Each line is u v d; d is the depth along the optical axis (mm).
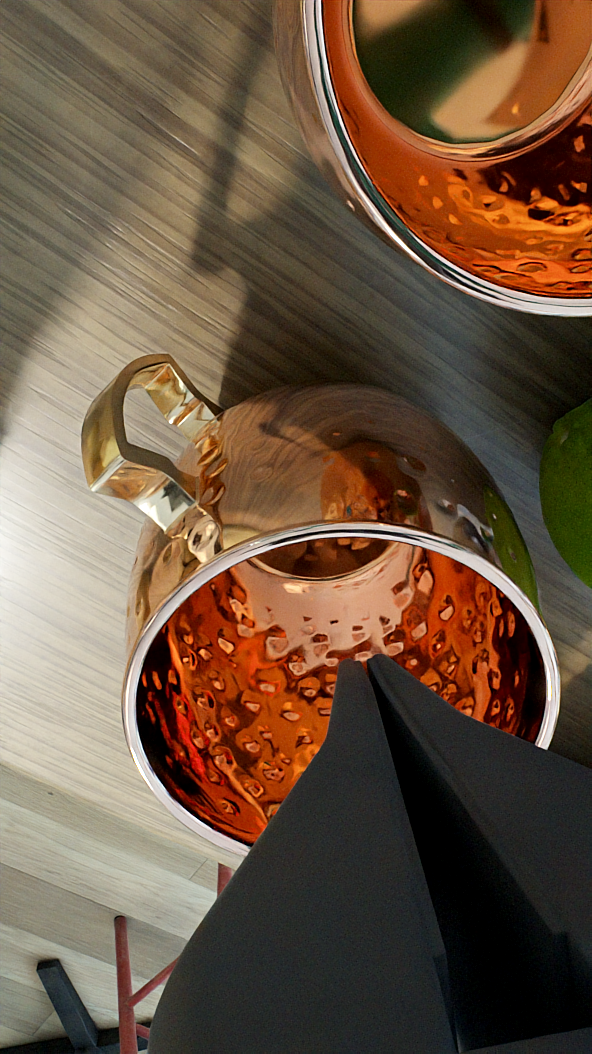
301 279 234
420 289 236
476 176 216
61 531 267
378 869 74
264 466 175
